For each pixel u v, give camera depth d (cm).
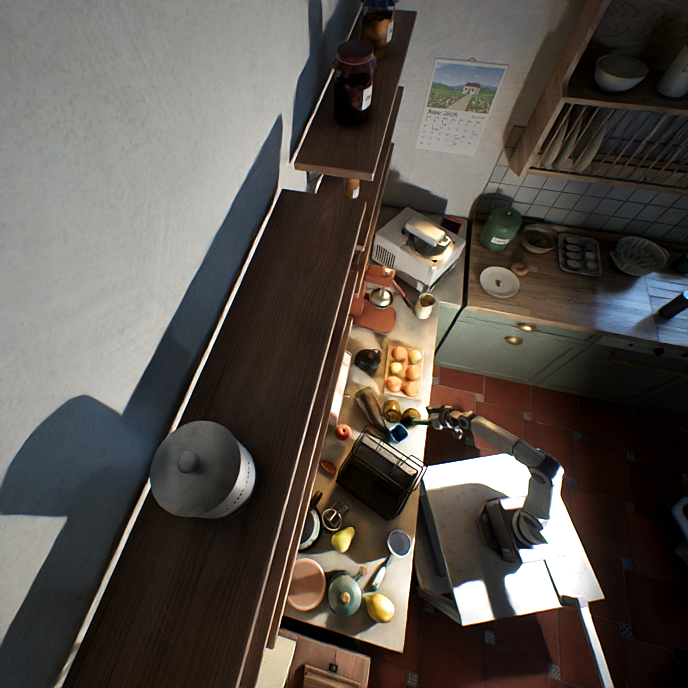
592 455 236.0
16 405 33.0
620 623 193.7
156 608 48.7
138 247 44.8
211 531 53.1
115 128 37.6
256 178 76.7
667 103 130.4
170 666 45.8
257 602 48.9
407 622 195.5
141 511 54.6
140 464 55.2
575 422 246.8
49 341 35.0
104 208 38.3
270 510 54.3
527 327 192.9
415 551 199.0
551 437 242.2
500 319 196.6
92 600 50.3
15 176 28.9
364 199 125.9
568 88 136.5
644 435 241.7
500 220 190.2
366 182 130.2
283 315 71.4
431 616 196.6
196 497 42.8
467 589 138.1
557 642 190.3
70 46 31.1
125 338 45.9
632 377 213.1
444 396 257.6
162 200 47.5
